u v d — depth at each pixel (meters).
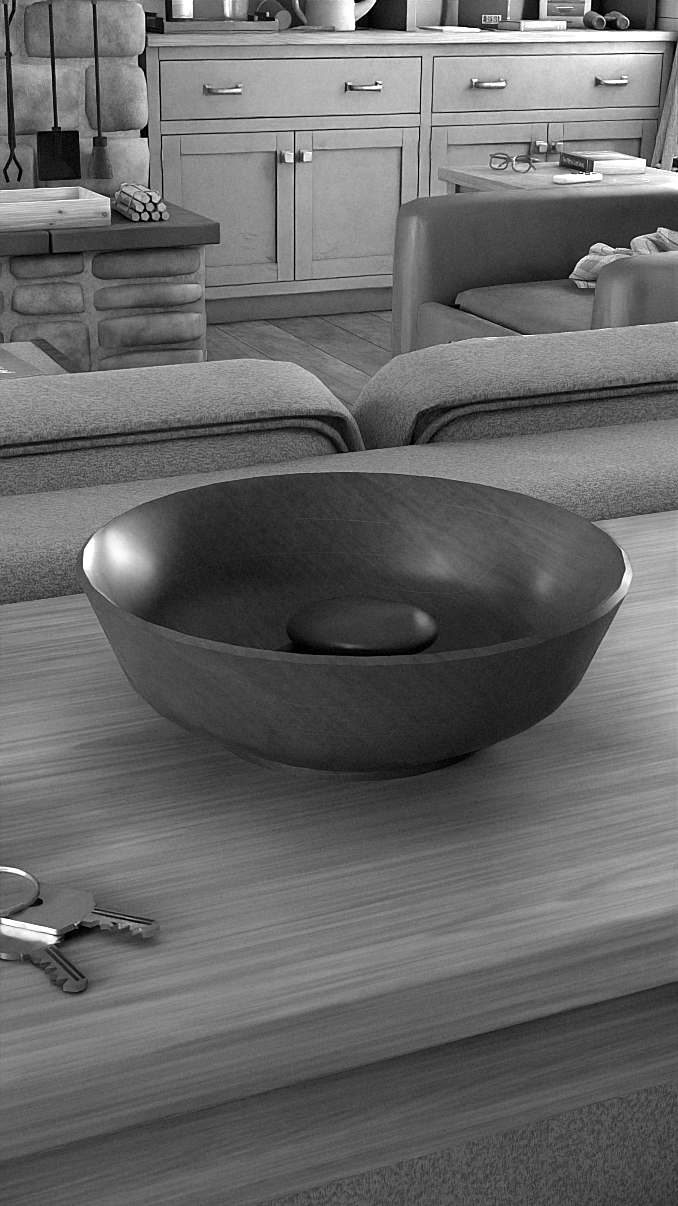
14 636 0.756
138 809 0.604
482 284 3.367
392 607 0.661
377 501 0.752
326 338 4.970
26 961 0.512
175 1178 0.534
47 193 4.399
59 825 0.592
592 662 0.734
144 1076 0.477
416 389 1.043
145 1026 0.481
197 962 0.512
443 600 0.738
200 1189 0.540
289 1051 0.496
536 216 3.371
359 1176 1.045
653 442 1.042
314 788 0.620
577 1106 0.600
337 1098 0.551
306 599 0.743
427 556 0.747
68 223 4.206
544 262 3.407
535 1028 0.578
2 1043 0.473
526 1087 0.586
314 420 1.006
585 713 0.685
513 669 0.576
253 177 4.984
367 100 5.041
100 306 4.321
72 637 0.755
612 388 1.083
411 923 0.534
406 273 3.340
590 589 0.670
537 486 0.957
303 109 4.968
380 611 0.655
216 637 0.712
